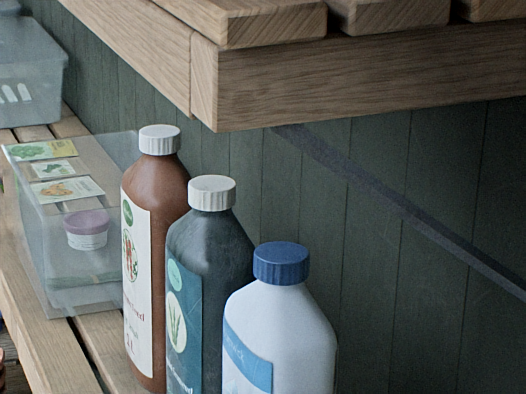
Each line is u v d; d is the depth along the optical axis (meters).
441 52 0.569
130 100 1.667
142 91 1.597
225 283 0.932
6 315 1.424
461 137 0.802
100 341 1.255
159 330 1.113
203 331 0.952
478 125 0.779
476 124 0.782
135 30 0.668
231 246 0.936
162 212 1.062
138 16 0.657
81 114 2.008
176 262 0.965
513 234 0.756
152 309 1.107
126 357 1.204
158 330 1.114
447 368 0.863
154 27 0.629
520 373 0.769
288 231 1.135
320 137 1.032
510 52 0.579
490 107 0.763
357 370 1.019
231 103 0.551
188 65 0.578
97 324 1.292
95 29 0.764
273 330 0.803
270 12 0.526
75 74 2.013
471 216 0.802
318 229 1.062
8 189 1.471
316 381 0.806
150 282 1.094
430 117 0.839
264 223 1.197
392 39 0.559
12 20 2.213
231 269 0.929
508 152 0.749
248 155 1.217
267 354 0.799
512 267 0.762
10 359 2.116
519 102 0.731
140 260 1.096
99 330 1.279
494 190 0.771
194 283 0.939
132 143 1.688
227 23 0.522
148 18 0.638
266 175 1.174
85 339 1.275
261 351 0.804
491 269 0.645
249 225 1.242
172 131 1.082
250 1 0.540
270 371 0.801
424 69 0.570
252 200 1.223
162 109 1.512
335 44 0.553
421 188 0.865
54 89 1.959
